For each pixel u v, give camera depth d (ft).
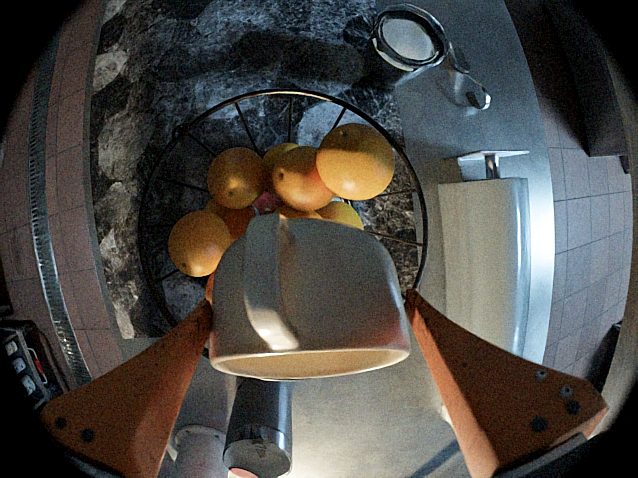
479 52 1.340
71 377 3.793
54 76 3.127
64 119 3.307
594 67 3.436
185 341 0.296
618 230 4.813
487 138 1.400
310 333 0.309
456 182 1.273
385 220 1.382
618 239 4.845
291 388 1.437
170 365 0.253
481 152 1.064
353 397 1.483
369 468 1.578
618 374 0.190
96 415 0.164
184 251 0.863
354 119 1.313
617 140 3.493
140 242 0.751
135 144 1.207
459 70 1.318
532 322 1.578
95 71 1.111
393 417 1.533
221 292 0.379
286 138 1.292
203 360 1.370
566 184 4.420
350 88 1.294
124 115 1.179
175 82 1.194
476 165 1.381
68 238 3.565
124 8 1.071
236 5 1.171
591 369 5.274
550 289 1.568
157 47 1.151
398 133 1.342
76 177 3.480
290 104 0.846
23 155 3.219
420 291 1.449
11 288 3.430
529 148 1.438
